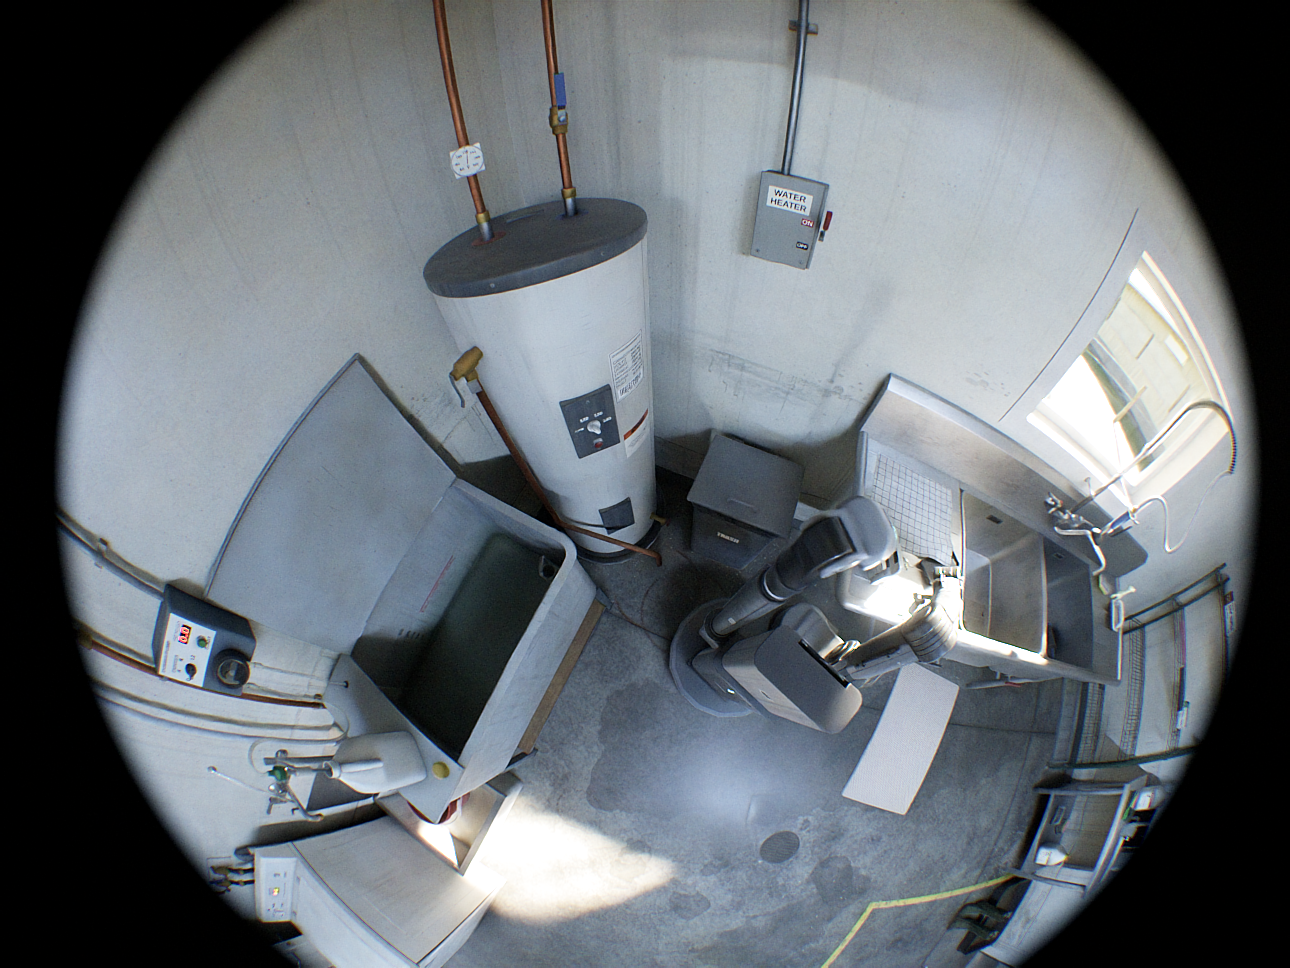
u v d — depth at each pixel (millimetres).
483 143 583
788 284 807
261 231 221
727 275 867
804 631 698
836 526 266
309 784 462
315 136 191
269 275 292
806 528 279
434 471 908
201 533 264
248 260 226
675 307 1039
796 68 301
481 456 1225
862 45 200
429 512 923
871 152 415
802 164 518
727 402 1301
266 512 425
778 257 690
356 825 614
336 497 612
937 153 328
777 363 1047
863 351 854
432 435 955
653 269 946
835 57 255
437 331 819
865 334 808
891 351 803
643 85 455
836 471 1322
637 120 547
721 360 1145
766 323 944
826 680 420
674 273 931
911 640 451
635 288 668
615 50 371
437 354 855
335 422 569
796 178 508
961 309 583
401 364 747
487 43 318
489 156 631
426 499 902
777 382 1111
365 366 638
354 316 549
